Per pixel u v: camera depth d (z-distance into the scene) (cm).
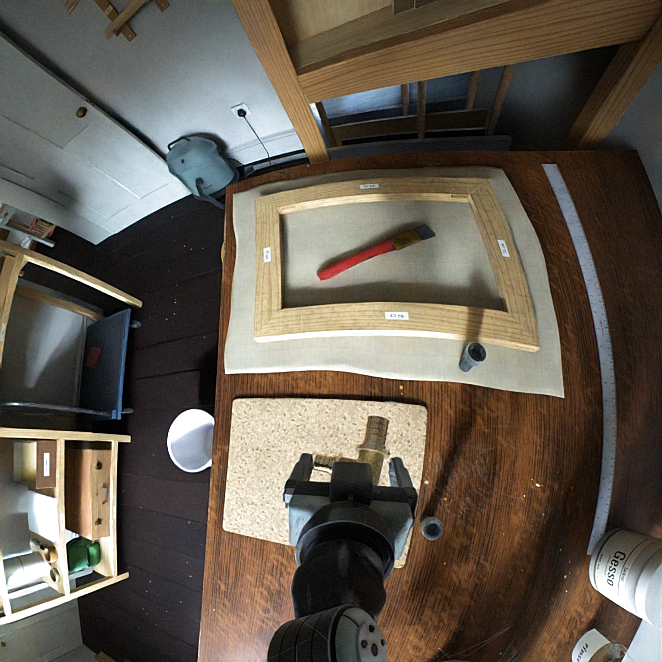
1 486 152.6
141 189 127.5
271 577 41.4
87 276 127.9
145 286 163.2
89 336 176.1
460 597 26.1
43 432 129.0
